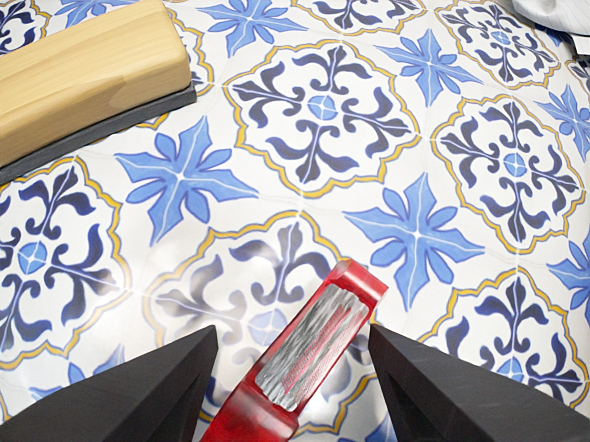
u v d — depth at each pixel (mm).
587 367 132
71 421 52
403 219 147
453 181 156
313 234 140
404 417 89
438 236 146
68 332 115
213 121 153
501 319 136
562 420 51
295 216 142
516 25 209
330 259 137
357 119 161
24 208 129
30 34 160
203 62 163
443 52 186
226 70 163
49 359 110
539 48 201
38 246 125
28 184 133
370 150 156
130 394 66
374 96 166
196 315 124
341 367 124
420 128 163
